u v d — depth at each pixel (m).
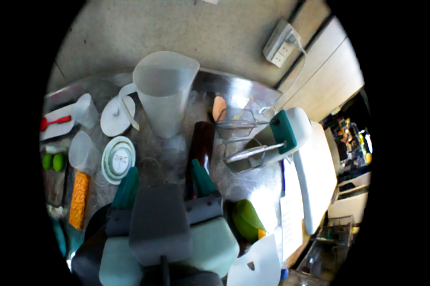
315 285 0.442
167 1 0.142
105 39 0.147
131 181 0.108
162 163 0.244
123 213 0.063
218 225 0.067
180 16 0.177
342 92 0.426
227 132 0.326
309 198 0.368
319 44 0.203
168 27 0.192
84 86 0.179
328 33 0.151
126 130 0.240
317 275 0.709
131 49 0.203
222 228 0.065
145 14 0.149
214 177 0.270
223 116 0.308
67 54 0.101
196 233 0.062
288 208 0.303
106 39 0.149
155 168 0.236
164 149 0.256
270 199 0.296
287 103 0.548
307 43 0.218
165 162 0.247
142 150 0.239
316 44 0.208
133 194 0.112
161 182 0.230
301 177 0.422
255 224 0.197
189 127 0.295
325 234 1.079
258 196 0.288
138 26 0.164
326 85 0.389
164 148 0.257
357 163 1.568
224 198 0.259
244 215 0.204
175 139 0.272
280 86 0.399
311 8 0.117
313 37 0.190
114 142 0.205
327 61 0.252
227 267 0.055
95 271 0.056
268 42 0.240
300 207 0.326
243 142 0.332
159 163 0.242
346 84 0.341
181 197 0.060
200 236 0.060
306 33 0.189
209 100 0.347
